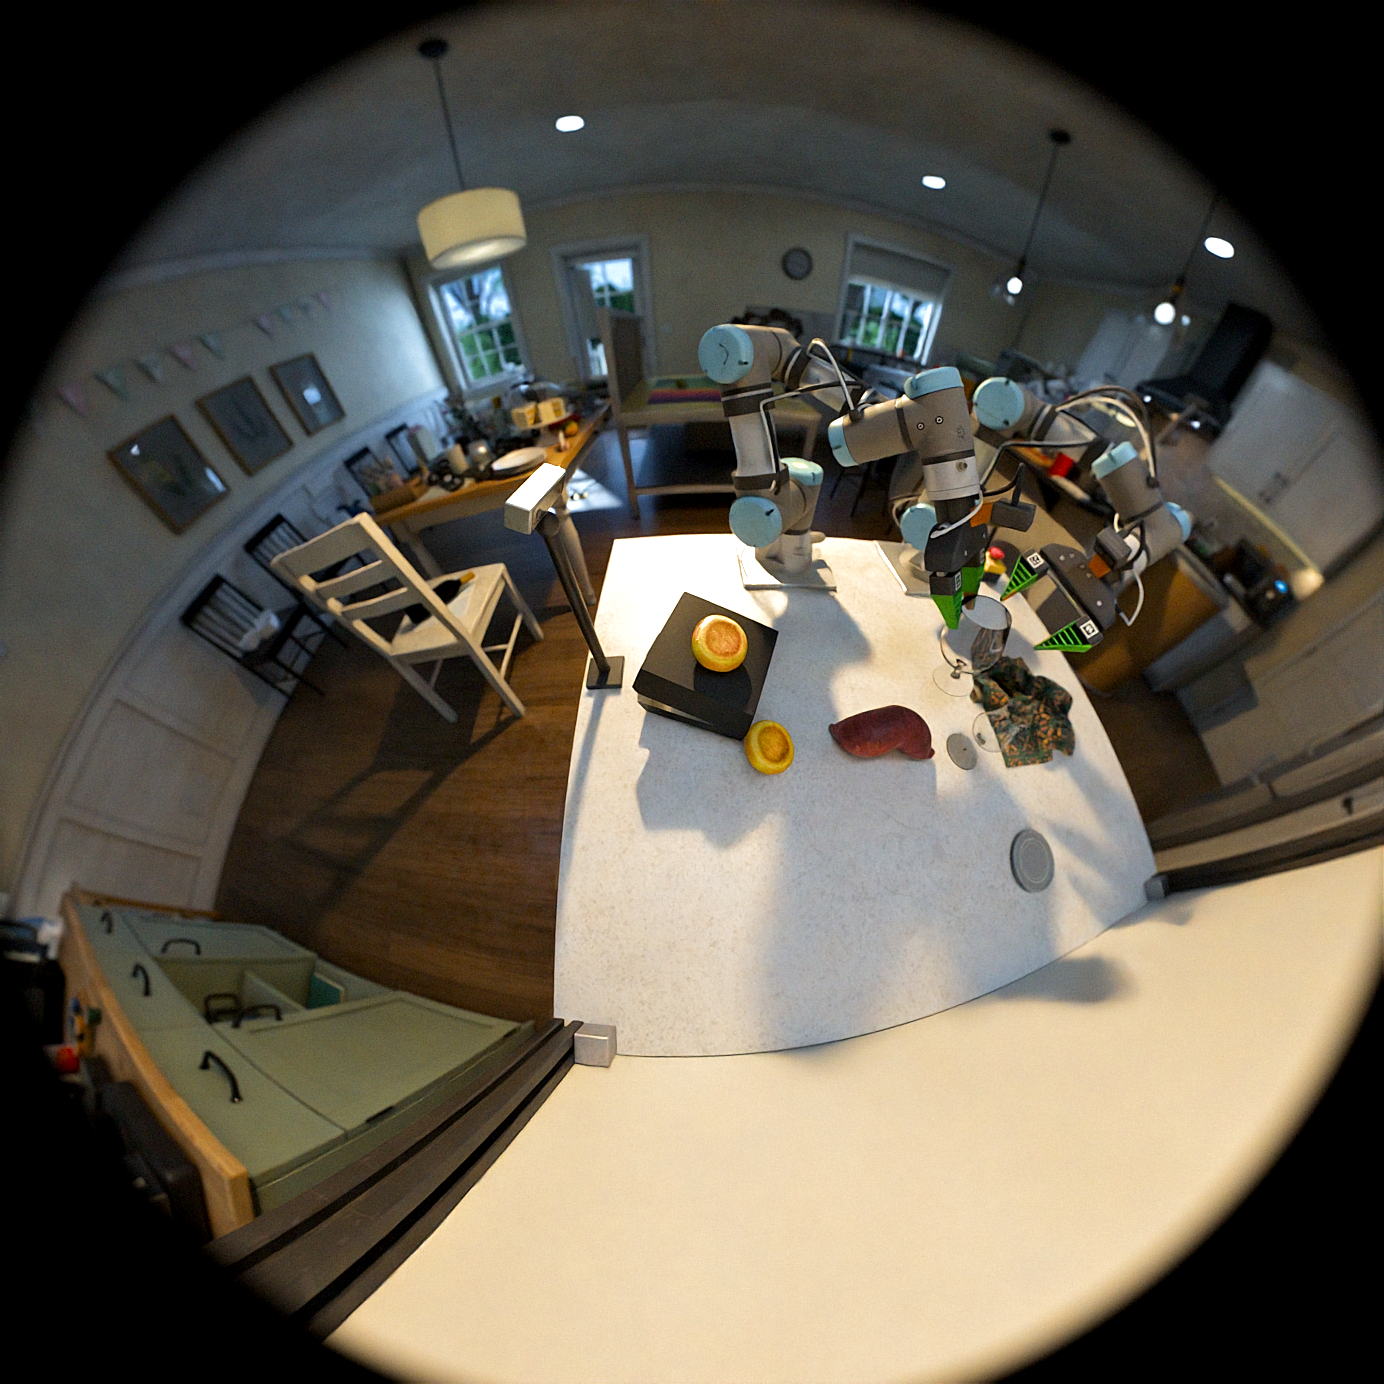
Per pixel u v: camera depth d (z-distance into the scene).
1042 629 0.594
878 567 0.675
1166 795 0.956
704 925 0.346
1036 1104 0.086
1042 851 0.347
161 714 0.581
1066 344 1.328
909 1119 0.124
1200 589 0.602
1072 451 0.267
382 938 0.823
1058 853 0.348
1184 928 0.150
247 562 1.019
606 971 0.318
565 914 0.350
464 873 0.980
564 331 2.249
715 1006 0.298
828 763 0.445
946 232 1.113
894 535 2.012
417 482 0.926
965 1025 0.222
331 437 1.378
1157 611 0.837
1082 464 0.265
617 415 1.449
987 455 0.339
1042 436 0.290
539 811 1.107
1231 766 0.828
